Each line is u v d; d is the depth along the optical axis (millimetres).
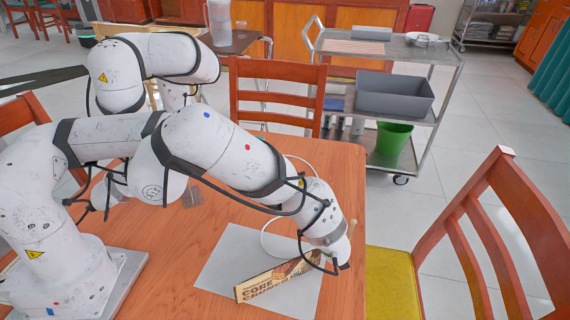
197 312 534
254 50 3246
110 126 473
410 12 4213
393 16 2748
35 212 402
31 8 4263
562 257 491
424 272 1437
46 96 2915
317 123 1250
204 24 4980
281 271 544
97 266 503
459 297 1339
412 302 856
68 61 3714
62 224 449
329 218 469
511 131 2509
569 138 2434
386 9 2728
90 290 500
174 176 386
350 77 3192
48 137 452
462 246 759
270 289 563
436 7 4371
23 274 488
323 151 940
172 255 628
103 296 530
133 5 4926
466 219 1713
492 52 4264
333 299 557
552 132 2506
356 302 553
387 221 1693
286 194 422
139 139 470
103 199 615
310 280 586
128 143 484
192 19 4983
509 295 576
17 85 3101
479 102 2948
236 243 654
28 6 4212
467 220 1707
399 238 1598
